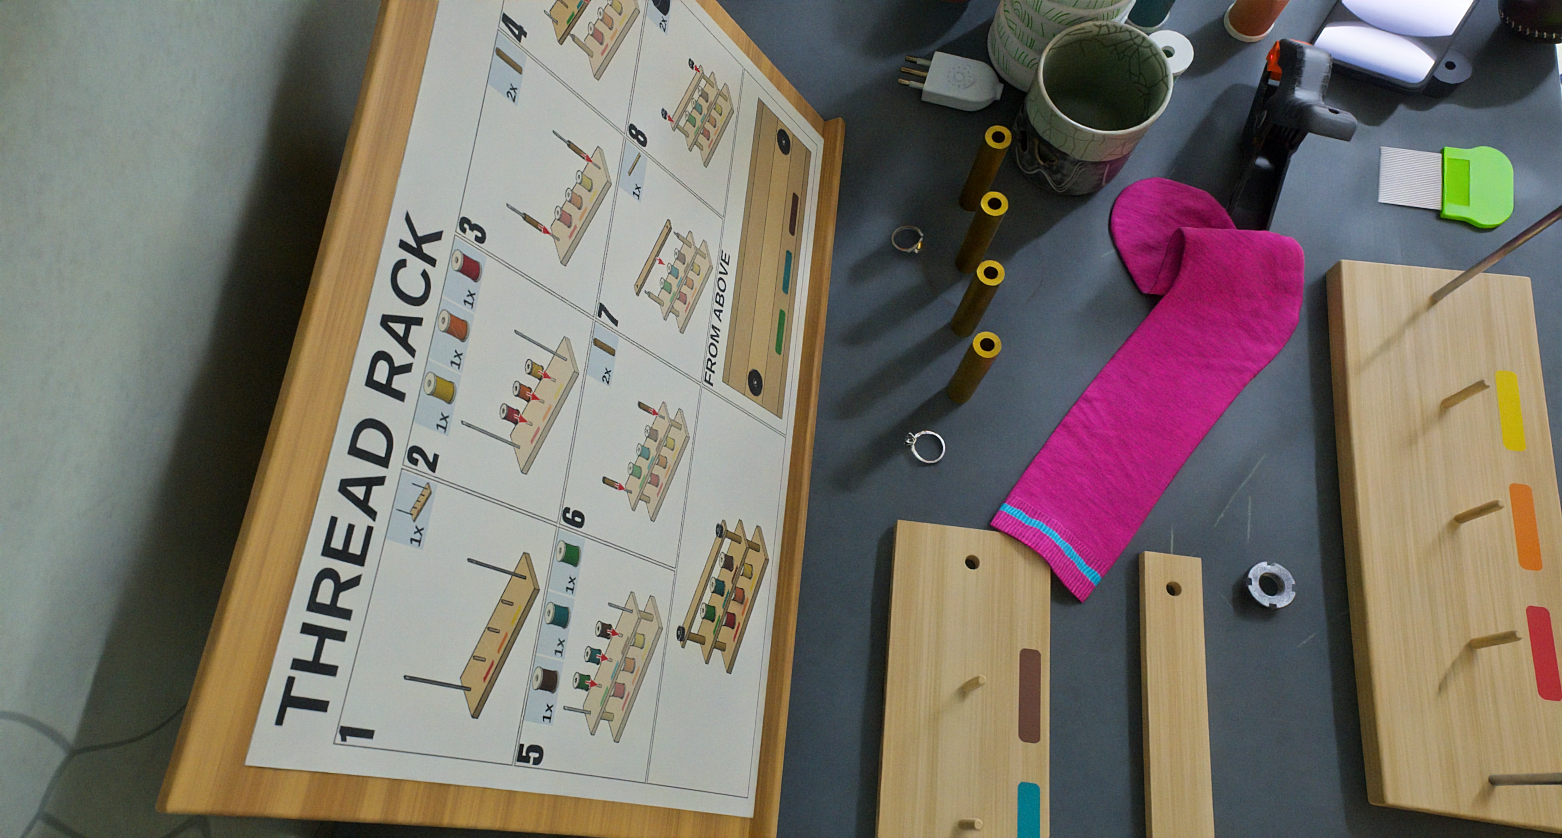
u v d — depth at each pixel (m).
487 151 0.494
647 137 0.590
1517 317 0.722
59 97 0.356
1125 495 0.690
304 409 0.408
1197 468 0.701
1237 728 0.650
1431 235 0.760
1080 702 0.651
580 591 0.514
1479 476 0.687
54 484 0.374
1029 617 0.654
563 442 0.514
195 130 0.432
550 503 0.504
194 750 0.366
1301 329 0.735
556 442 0.510
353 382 0.425
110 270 0.390
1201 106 0.788
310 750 0.398
